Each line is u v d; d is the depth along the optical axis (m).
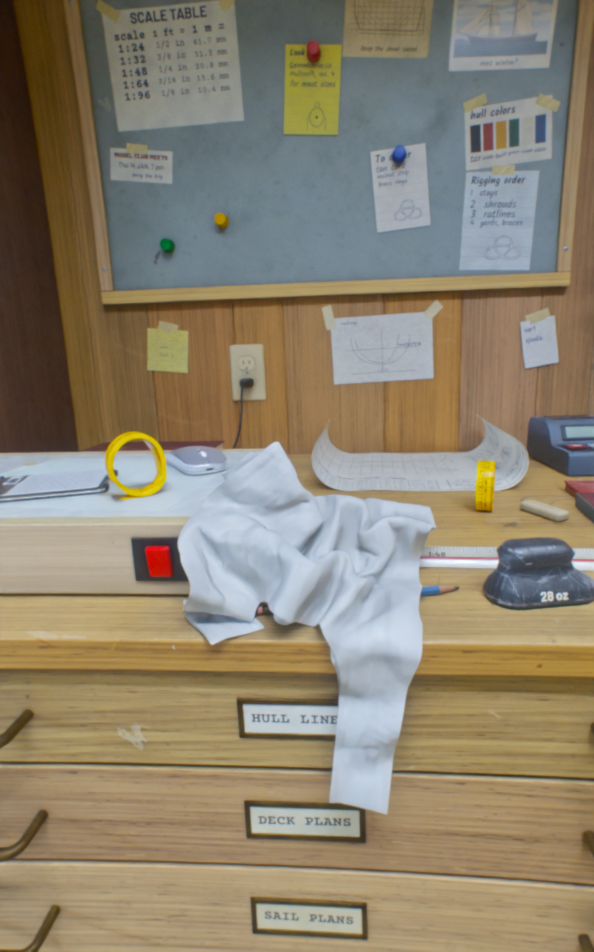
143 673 0.397
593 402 0.999
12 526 0.433
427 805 0.404
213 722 0.402
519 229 0.931
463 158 0.914
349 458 0.980
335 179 0.935
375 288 0.963
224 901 0.438
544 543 0.409
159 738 0.409
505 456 0.835
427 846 0.413
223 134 0.932
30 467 0.662
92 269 1.010
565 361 0.987
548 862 0.407
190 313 1.016
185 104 0.925
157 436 1.075
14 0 0.923
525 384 1.001
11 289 0.873
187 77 0.916
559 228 0.923
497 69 0.882
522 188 0.917
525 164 0.909
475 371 1.002
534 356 0.984
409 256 0.954
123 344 1.038
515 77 0.883
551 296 0.964
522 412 1.013
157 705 0.402
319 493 0.751
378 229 0.946
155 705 0.402
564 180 0.904
